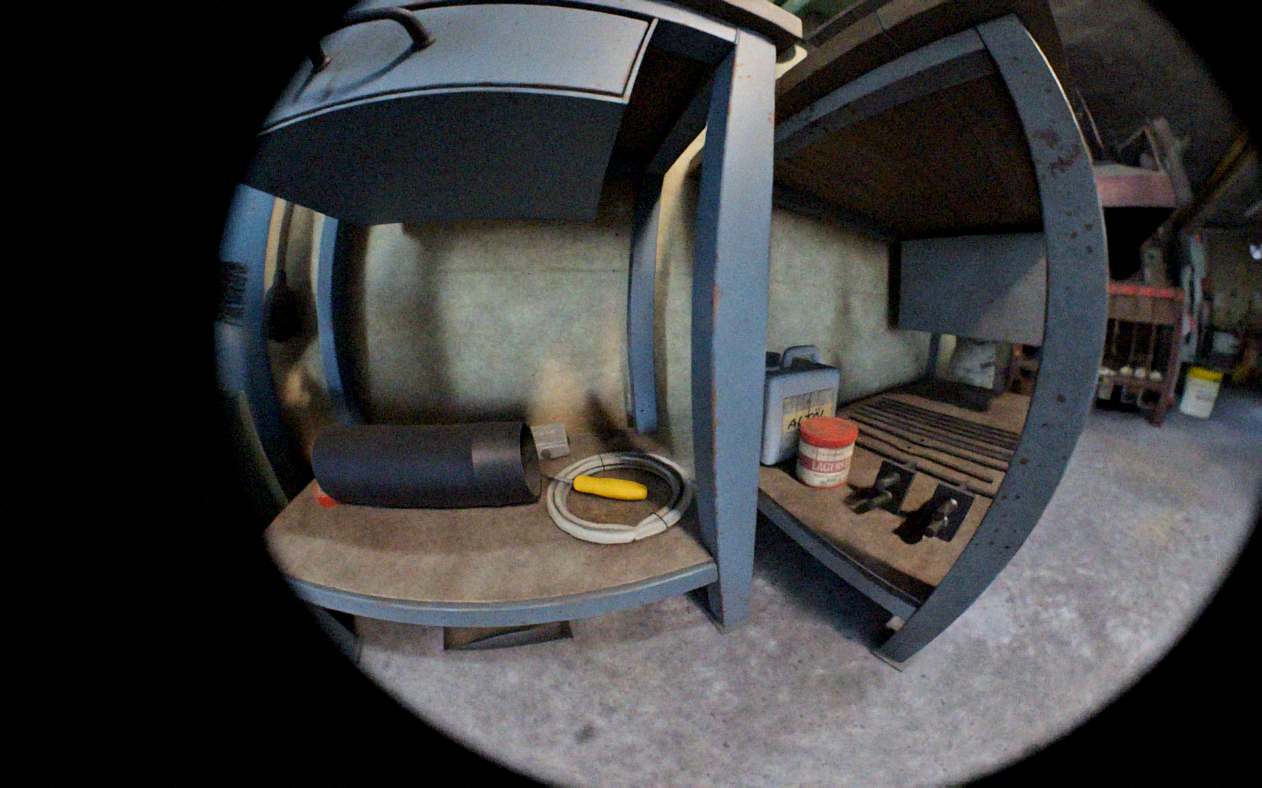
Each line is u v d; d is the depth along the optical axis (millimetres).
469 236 342
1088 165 82
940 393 978
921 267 829
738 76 166
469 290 359
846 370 953
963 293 716
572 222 453
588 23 92
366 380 227
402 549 89
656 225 485
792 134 328
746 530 234
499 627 138
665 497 328
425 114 68
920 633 154
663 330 592
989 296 648
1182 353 559
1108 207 1029
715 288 188
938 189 502
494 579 124
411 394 295
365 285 216
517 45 73
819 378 545
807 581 348
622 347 547
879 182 528
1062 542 267
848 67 208
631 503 304
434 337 325
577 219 384
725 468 210
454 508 189
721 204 180
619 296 531
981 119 237
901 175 475
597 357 520
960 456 491
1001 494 143
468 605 83
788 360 578
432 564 99
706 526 235
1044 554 262
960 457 492
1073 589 148
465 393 368
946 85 170
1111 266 1580
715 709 105
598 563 192
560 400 483
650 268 492
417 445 166
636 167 442
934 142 330
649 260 489
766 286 209
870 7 208
